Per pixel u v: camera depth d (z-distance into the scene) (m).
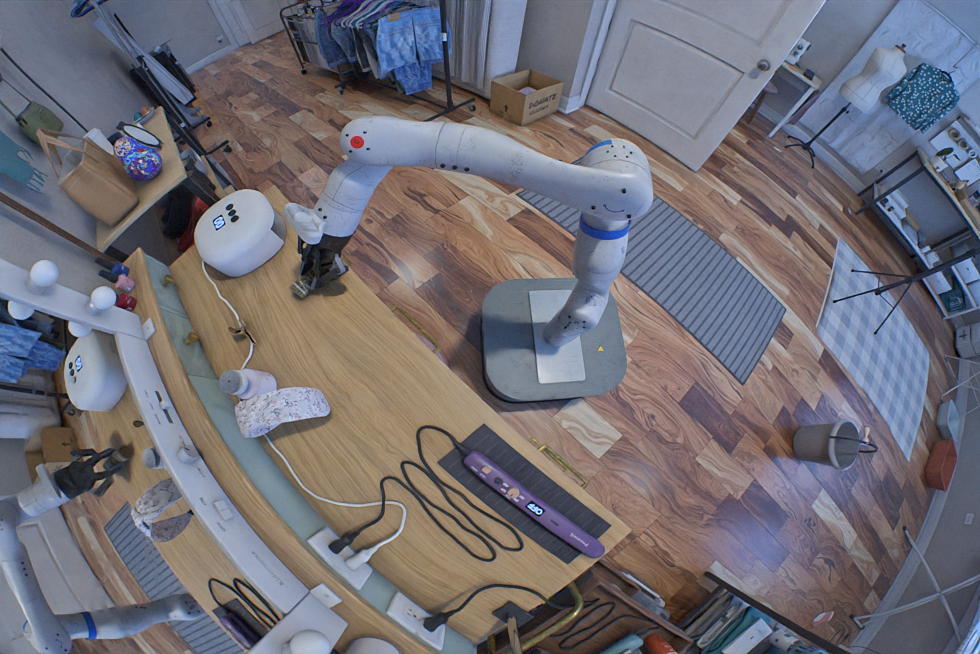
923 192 1.247
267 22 2.558
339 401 0.497
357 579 0.342
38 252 0.278
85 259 0.421
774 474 1.106
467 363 1.284
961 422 0.997
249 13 2.247
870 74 0.897
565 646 0.405
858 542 0.896
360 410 0.494
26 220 0.255
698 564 0.976
